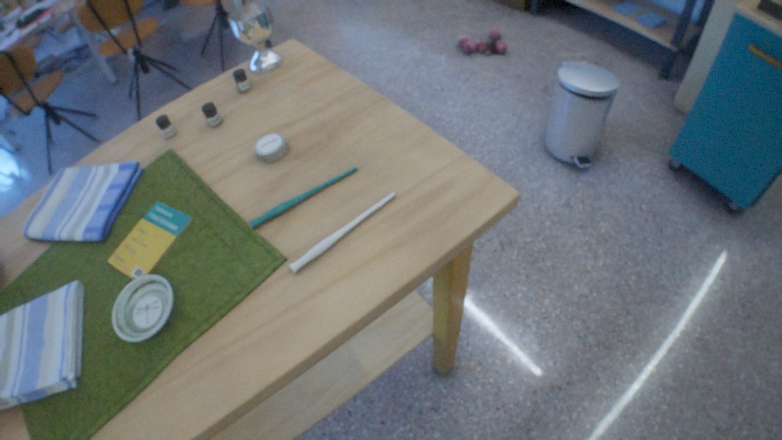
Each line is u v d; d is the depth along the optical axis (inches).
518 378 47.46
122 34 81.90
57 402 16.39
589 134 60.93
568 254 56.80
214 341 18.15
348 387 37.69
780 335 44.15
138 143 28.10
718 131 51.16
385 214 21.55
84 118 95.55
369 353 39.55
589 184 63.95
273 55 31.24
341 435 45.60
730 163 51.98
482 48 88.58
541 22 97.28
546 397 45.60
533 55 87.69
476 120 75.45
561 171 66.14
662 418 41.59
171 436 15.53
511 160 68.60
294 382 38.40
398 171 23.26
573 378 46.46
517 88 80.48
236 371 17.20
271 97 29.11
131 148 27.87
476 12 102.52
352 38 99.06
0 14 76.66
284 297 19.23
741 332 45.76
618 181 63.74
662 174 63.73
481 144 71.52
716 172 55.05
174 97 93.33
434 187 22.30
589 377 46.21
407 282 19.13
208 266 20.52
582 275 54.58
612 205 61.01
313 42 100.13
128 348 18.02
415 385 48.46
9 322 18.73
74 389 16.80
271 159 24.69
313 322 18.34
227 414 16.11
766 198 58.18
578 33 93.10
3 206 78.89
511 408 45.42
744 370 42.66
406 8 107.10
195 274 20.30
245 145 26.15
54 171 83.31
